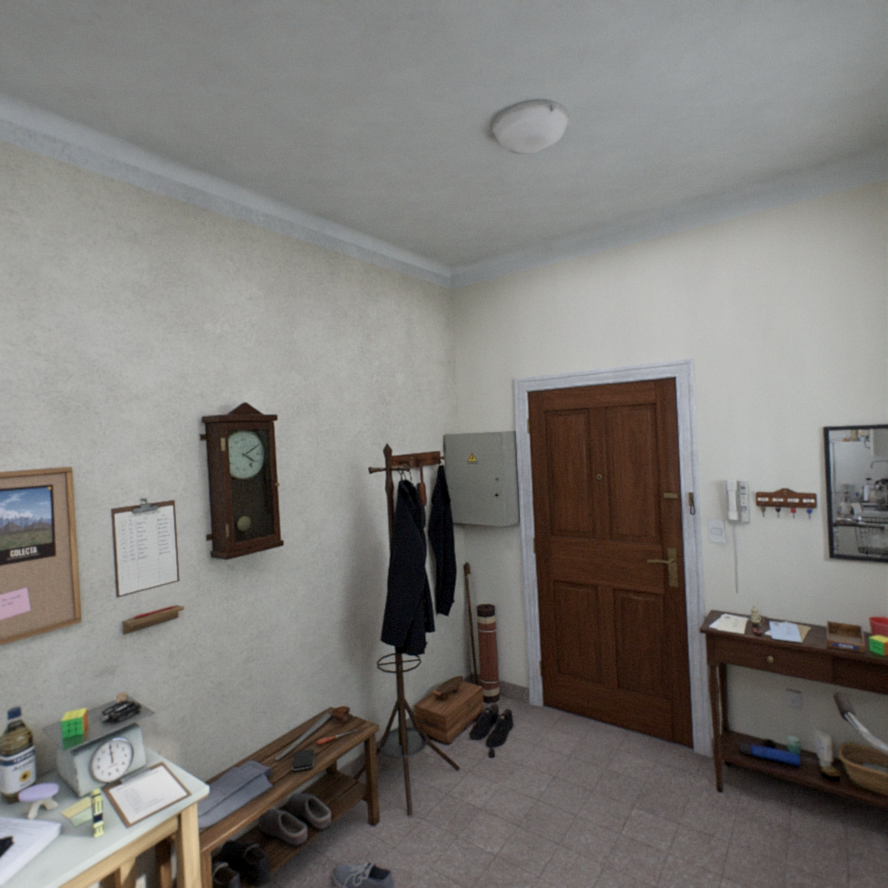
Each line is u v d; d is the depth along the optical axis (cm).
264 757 231.6
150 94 172.0
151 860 201.6
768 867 216.8
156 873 200.5
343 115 187.8
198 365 221.8
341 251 289.6
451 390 369.8
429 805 260.9
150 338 206.6
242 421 224.7
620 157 227.9
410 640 264.0
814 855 221.7
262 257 248.8
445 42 155.5
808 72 179.2
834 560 252.3
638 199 271.9
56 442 180.7
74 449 184.9
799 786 262.2
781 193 258.0
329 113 186.2
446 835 241.3
